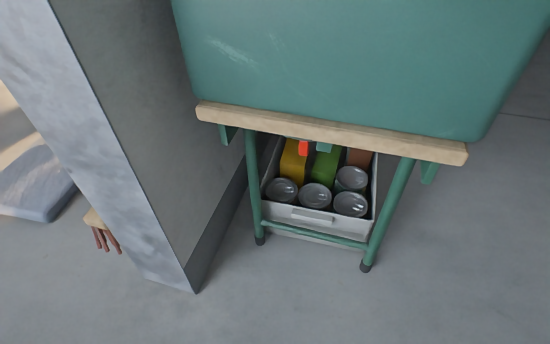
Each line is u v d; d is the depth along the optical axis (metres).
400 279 0.691
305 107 0.366
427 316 0.637
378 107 0.339
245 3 0.301
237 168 0.771
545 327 0.619
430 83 0.304
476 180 0.892
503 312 0.640
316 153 0.962
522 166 0.928
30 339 0.616
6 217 0.823
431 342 0.603
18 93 0.342
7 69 0.319
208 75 0.373
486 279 0.689
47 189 0.835
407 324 0.626
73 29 0.274
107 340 0.613
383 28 0.282
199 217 0.609
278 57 0.331
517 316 0.634
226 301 0.663
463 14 0.257
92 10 0.289
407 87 0.314
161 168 0.449
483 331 0.616
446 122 0.328
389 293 0.670
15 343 0.611
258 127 0.389
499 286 0.678
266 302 0.660
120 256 0.739
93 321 0.638
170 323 0.633
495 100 0.299
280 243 0.758
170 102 0.439
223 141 0.469
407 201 0.842
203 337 0.615
